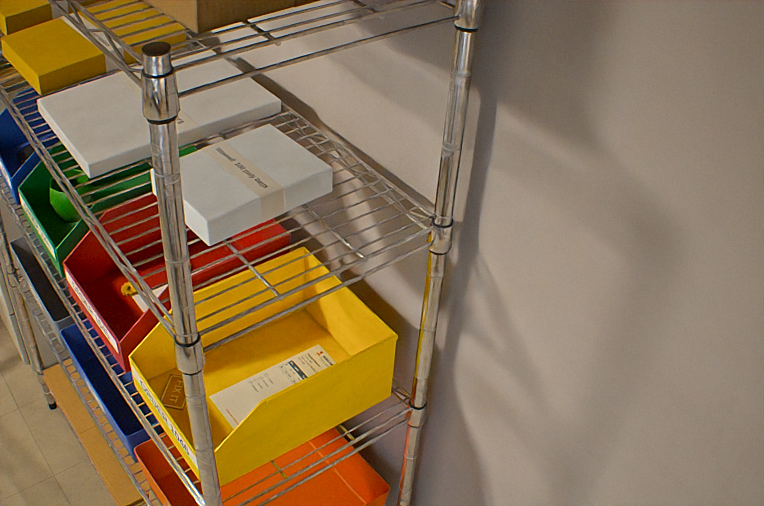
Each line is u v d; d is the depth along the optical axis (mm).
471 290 1140
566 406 1064
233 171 1063
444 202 1042
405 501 1459
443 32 990
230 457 1122
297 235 1504
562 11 829
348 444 1228
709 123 736
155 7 784
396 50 1077
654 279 865
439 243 1079
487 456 1263
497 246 1061
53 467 2189
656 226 837
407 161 1150
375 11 817
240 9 756
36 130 1829
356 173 1201
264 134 1142
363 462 1527
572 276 968
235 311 1338
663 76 759
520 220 1007
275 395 1111
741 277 768
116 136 1148
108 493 2146
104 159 1100
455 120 967
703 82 724
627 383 955
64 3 1522
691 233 802
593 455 1054
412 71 1067
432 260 1105
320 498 1571
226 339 920
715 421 859
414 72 1064
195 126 1179
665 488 961
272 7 781
